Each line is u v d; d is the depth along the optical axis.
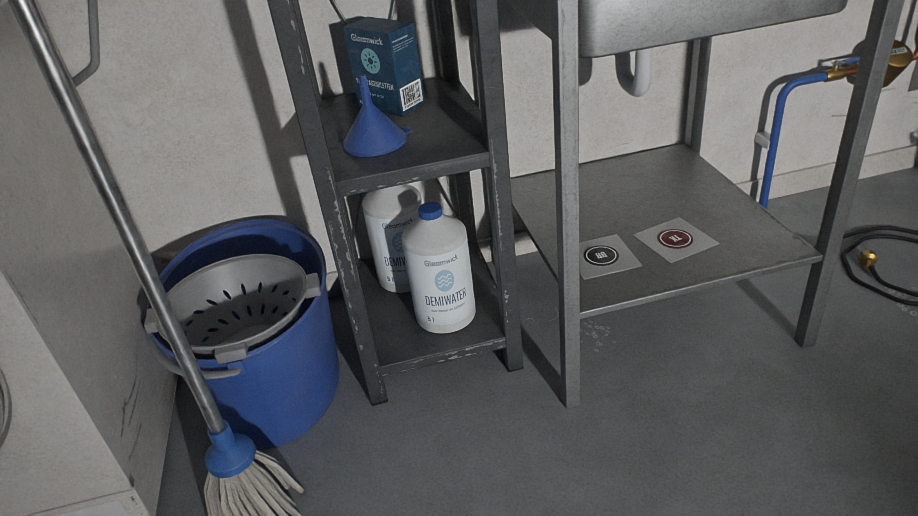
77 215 1.174
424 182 1.631
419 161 1.150
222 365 1.160
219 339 1.364
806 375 1.360
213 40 1.349
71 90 0.757
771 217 1.410
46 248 1.033
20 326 0.939
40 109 1.120
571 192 1.073
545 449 1.277
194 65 1.366
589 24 0.977
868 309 1.497
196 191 1.510
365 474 1.272
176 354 0.975
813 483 1.162
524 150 1.647
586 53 1.005
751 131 1.772
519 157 1.654
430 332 1.430
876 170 1.932
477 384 1.432
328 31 1.391
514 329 1.387
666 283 1.269
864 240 1.695
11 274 0.917
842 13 1.645
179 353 0.974
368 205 1.451
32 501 1.115
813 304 1.355
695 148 1.705
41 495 1.112
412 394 1.428
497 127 1.131
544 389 1.401
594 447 1.269
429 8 1.412
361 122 1.185
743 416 1.293
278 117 1.463
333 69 1.435
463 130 1.234
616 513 1.153
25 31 0.712
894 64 1.607
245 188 1.533
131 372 1.259
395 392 1.437
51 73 0.738
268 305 1.390
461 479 1.241
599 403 1.355
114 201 0.832
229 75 1.392
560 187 1.069
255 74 1.403
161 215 1.522
